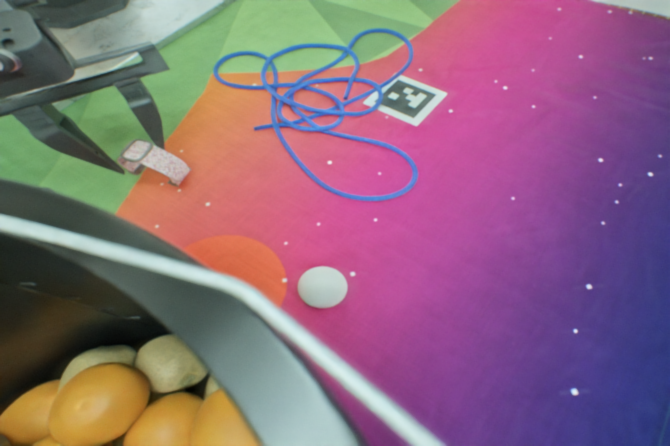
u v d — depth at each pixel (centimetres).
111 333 26.8
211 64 49.6
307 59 49.8
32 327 21.6
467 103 45.5
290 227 37.4
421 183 39.8
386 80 47.0
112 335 27.3
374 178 40.2
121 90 29.2
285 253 36.0
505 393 29.7
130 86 29.3
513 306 33.1
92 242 8.3
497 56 49.7
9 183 9.7
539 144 42.2
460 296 33.6
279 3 56.1
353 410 29.2
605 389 29.8
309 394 7.2
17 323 20.6
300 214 38.1
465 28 52.7
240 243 36.5
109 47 49.5
